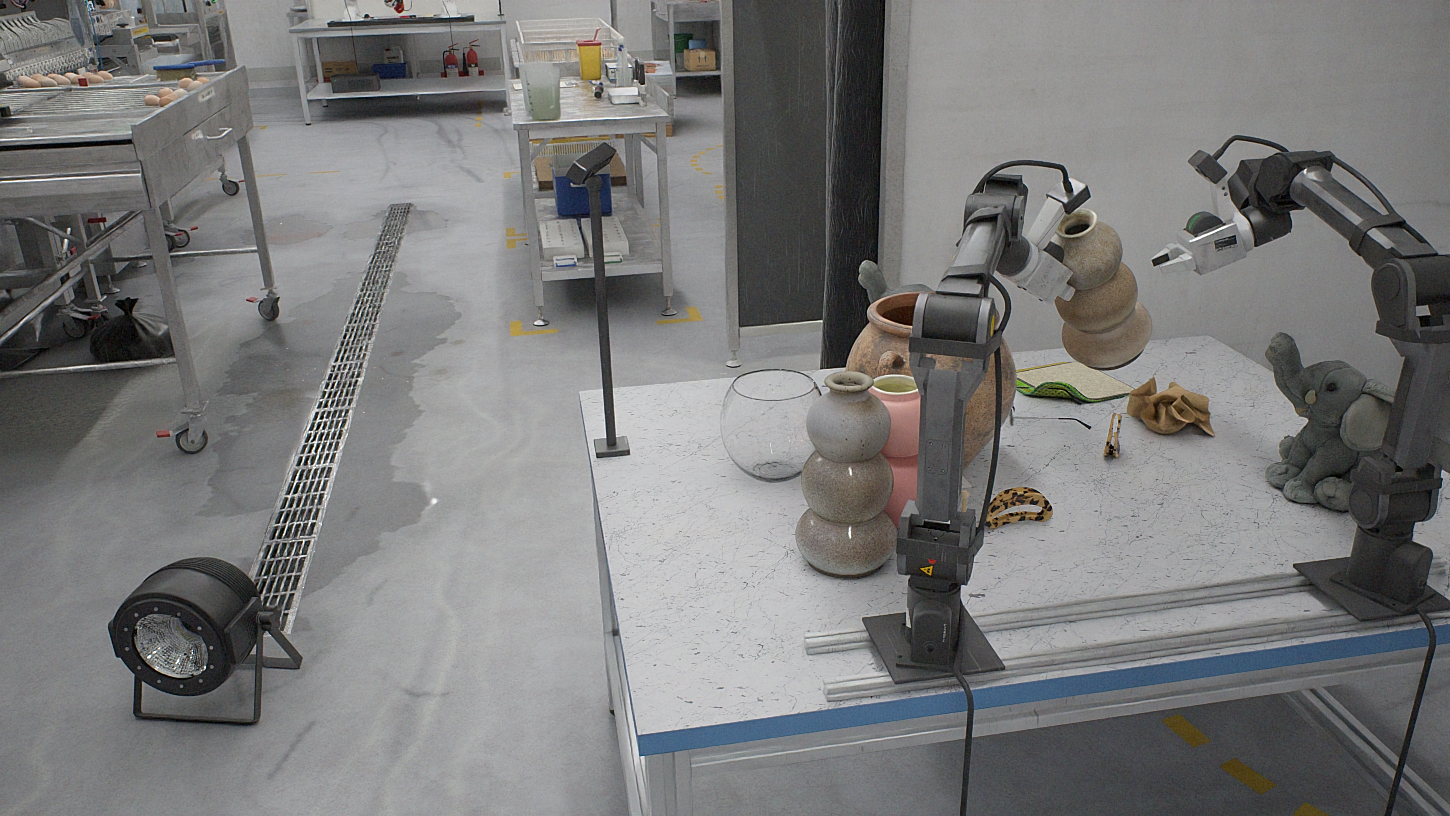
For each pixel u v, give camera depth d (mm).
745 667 1423
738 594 1578
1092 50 2361
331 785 2347
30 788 2360
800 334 4837
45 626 2917
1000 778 2319
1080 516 1758
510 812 2263
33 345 4948
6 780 2384
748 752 1372
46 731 2529
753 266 4368
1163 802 2245
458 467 3722
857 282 2590
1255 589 1533
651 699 1369
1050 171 2447
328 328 5062
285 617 3074
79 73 5498
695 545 1705
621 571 1641
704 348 4706
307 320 5174
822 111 4188
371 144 9421
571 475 3647
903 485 1669
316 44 11260
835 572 1599
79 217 4864
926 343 1269
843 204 2521
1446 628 1474
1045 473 1896
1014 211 1464
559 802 2286
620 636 1506
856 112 2435
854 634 1447
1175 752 2377
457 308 5284
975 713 1400
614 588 1600
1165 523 1731
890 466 1597
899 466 1676
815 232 4361
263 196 7652
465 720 2530
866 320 2637
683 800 1370
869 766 2361
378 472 3702
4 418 4197
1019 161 1520
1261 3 2389
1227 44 2410
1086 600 1506
